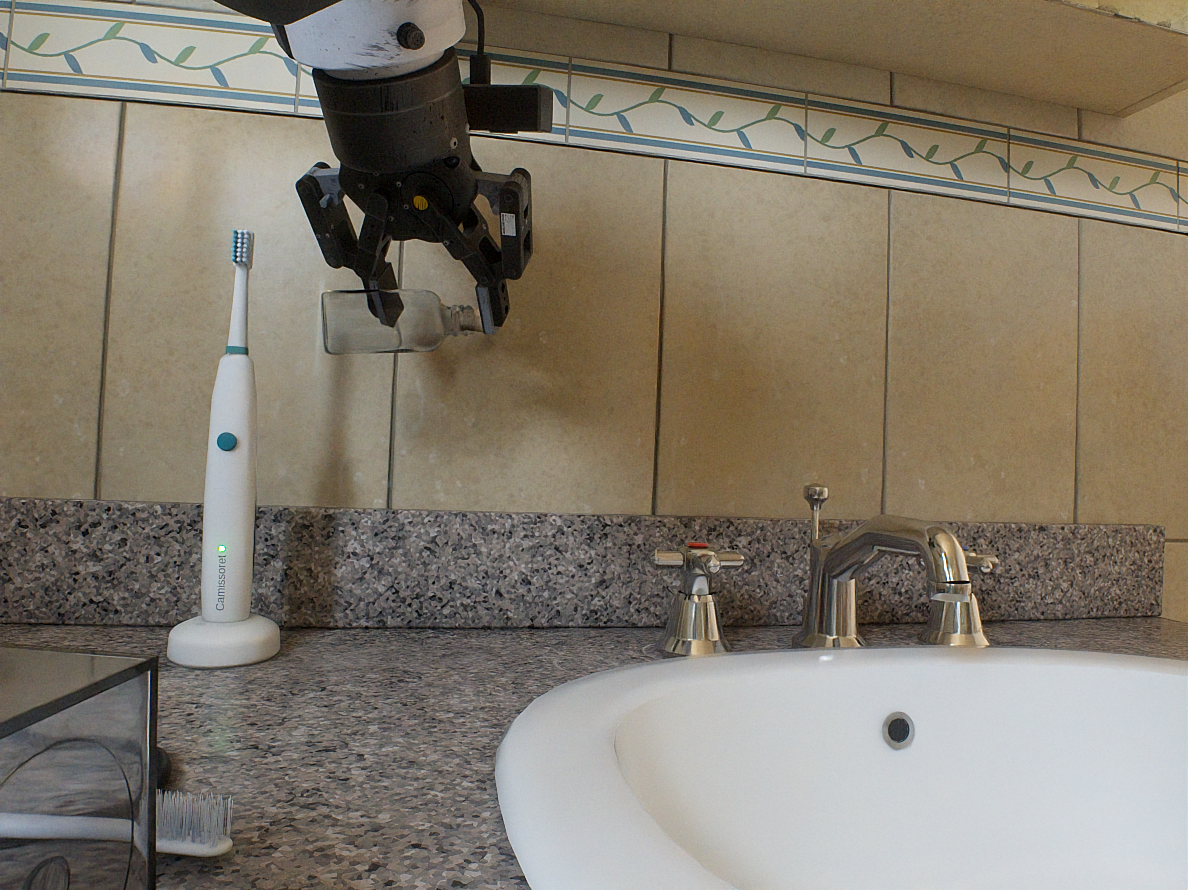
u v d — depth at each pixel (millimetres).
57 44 524
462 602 561
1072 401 696
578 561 579
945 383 668
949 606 552
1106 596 679
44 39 522
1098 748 464
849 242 651
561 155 600
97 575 510
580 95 603
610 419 606
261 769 298
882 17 578
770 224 636
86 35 528
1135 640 588
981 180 678
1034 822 461
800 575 616
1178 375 723
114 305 533
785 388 637
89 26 529
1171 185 724
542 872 219
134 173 536
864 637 580
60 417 525
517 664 471
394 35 347
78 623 508
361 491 567
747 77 633
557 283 598
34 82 521
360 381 567
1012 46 605
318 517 541
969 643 539
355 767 306
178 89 541
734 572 604
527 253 462
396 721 361
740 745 427
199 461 543
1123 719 462
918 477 661
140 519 516
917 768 461
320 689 403
